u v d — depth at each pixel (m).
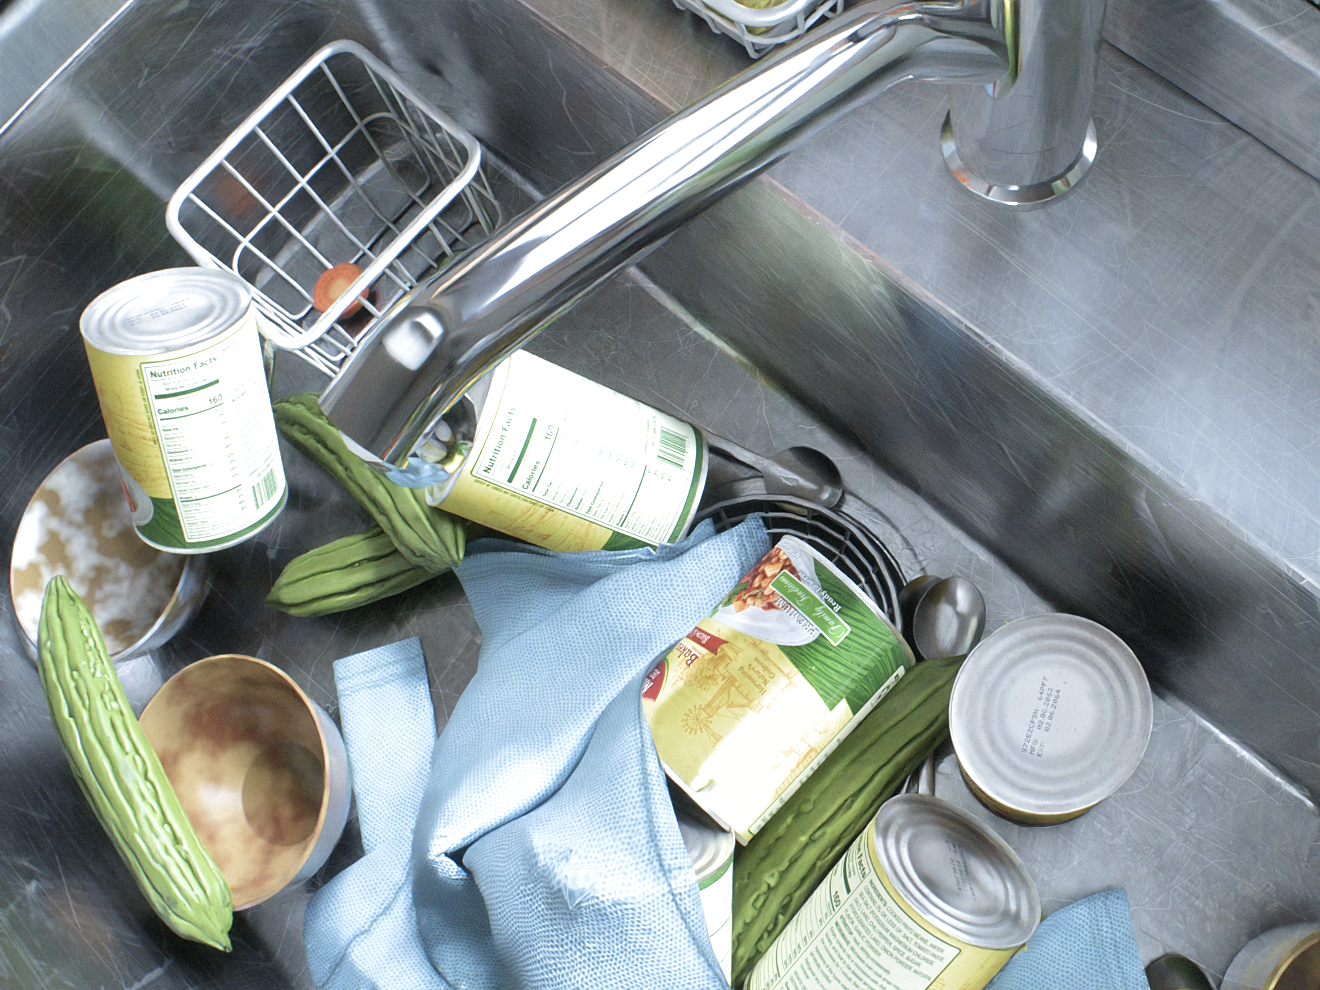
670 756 0.444
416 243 0.621
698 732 0.449
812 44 0.279
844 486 0.582
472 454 0.462
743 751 0.452
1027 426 0.433
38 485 0.548
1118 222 0.420
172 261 0.555
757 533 0.533
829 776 0.494
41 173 0.461
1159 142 0.431
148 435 0.438
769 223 0.449
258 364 0.472
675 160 0.252
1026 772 0.445
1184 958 0.507
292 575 0.521
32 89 0.439
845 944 0.425
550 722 0.485
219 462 0.461
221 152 0.515
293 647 0.549
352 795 0.527
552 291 0.234
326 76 0.574
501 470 0.470
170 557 0.552
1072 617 0.463
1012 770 0.445
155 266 0.547
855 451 0.586
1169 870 0.527
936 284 0.411
